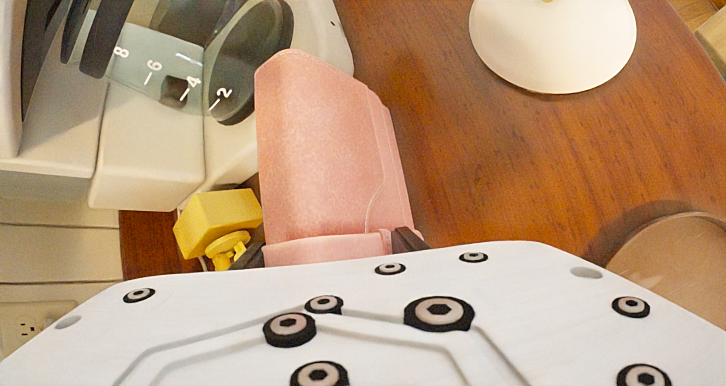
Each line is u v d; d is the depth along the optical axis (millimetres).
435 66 182
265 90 123
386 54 206
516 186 149
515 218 148
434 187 179
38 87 144
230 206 246
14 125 103
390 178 161
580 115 129
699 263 83
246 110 226
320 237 103
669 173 98
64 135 160
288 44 203
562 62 121
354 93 149
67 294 261
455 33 174
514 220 149
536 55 127
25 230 237
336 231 112
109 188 211
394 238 120
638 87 107
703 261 81
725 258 73
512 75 143
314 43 189
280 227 109
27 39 83
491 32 144
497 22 138
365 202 133
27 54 92
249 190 275
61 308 244
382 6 211
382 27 210
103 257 320
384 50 207
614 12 100
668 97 97
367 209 133
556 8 113
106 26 119
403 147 193
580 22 108
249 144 225
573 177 131
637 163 109
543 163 141
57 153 153
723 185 77
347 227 118
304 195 107
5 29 54
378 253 127
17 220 230
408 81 194
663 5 90
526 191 146
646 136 106
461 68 171
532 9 121
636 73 108
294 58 120
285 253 103
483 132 162
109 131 194
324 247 102
